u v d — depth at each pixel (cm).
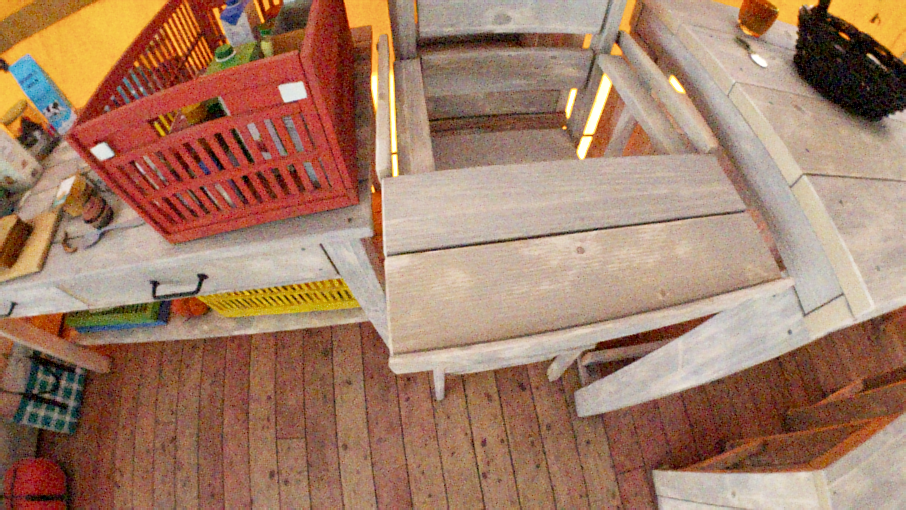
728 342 46.6
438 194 36.0
